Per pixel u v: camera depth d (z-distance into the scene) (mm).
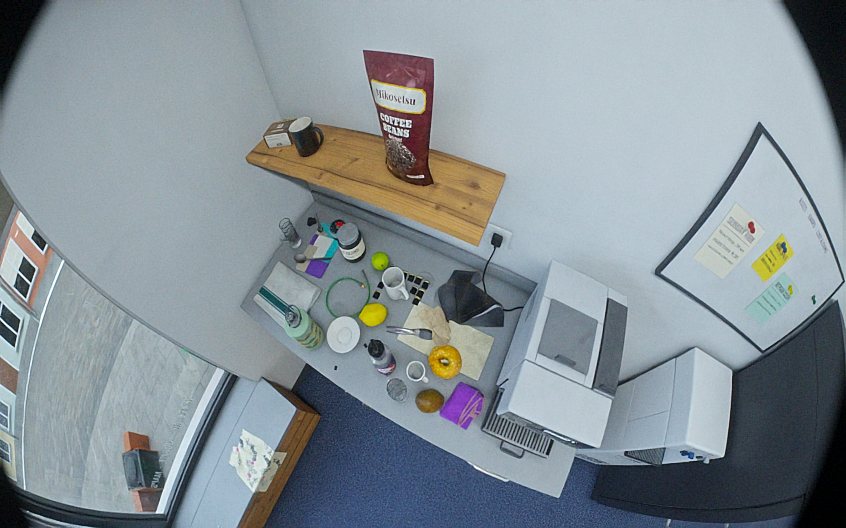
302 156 790
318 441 1628
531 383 552
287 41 632
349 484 1489
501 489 1408
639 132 397
